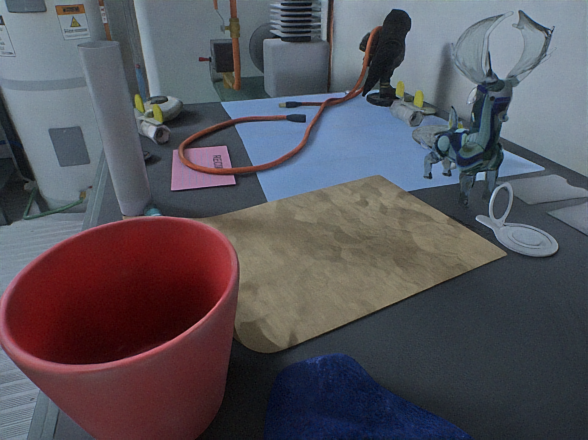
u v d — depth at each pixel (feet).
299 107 2.467
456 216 1.371
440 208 1.417
